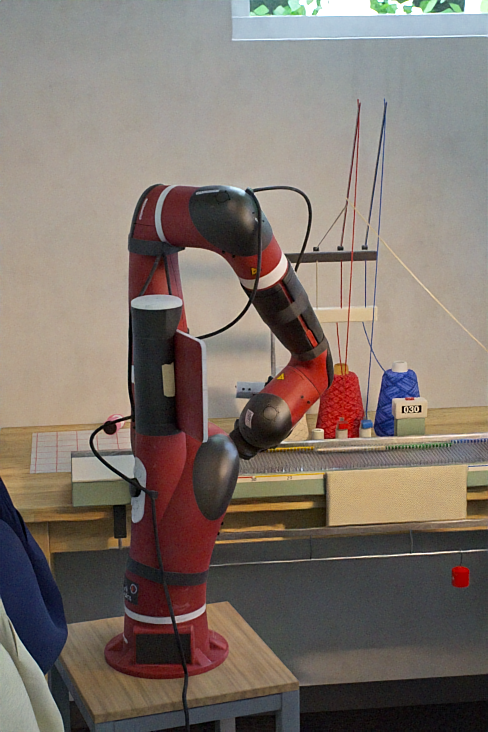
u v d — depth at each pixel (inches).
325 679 147.30
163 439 96.43
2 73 130.83
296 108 134.48
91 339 137.01
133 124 133.12
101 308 136.48
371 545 144.70
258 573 144.00
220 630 104.98
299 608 145.30
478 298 140.41
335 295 138.75
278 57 133.28
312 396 108.69
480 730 143.47
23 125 132.03
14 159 132.60
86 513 115.99
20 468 125.31
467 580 118.99
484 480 118.15
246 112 134.04
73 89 131.84
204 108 133.53
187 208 98.94
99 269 135.66
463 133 136.74
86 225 134.64
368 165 136.39
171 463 96.89
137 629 98.30
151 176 134.33
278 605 144.97
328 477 116.30
